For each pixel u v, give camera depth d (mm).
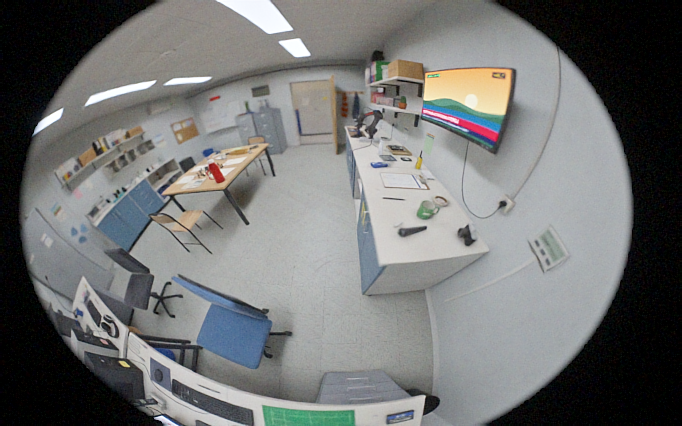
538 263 279
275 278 1435
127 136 1480
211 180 1589
